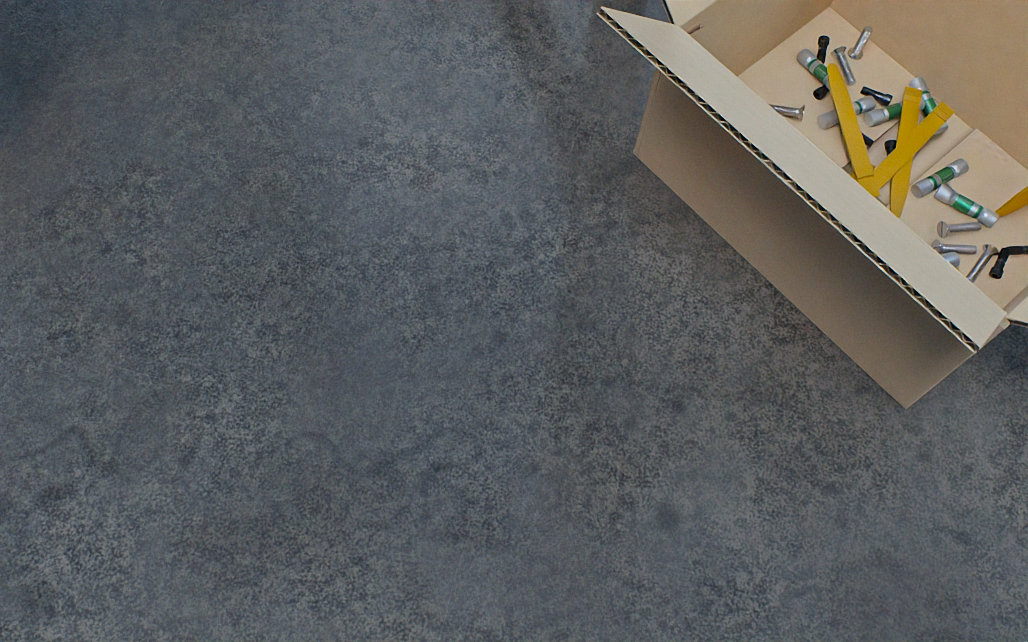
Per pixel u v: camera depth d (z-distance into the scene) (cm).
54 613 73.7
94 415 79.7
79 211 86.6
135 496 77.3
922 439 81.5
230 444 79.2
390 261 85.9
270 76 92.8
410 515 77.5
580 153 90.8
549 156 90.6
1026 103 86.5
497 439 80.2
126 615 73.9
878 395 82.9
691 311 85.2
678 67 64.2
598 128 92.0
